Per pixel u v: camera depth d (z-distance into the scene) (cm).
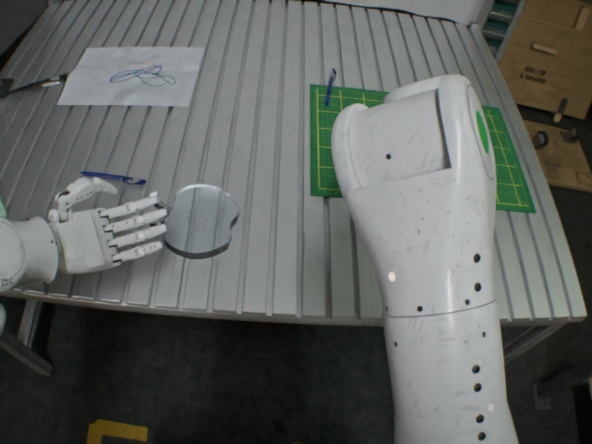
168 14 109.0
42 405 118.4
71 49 97.3
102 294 64.5
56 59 94.7
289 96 91.7
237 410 125.6
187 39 100.8
